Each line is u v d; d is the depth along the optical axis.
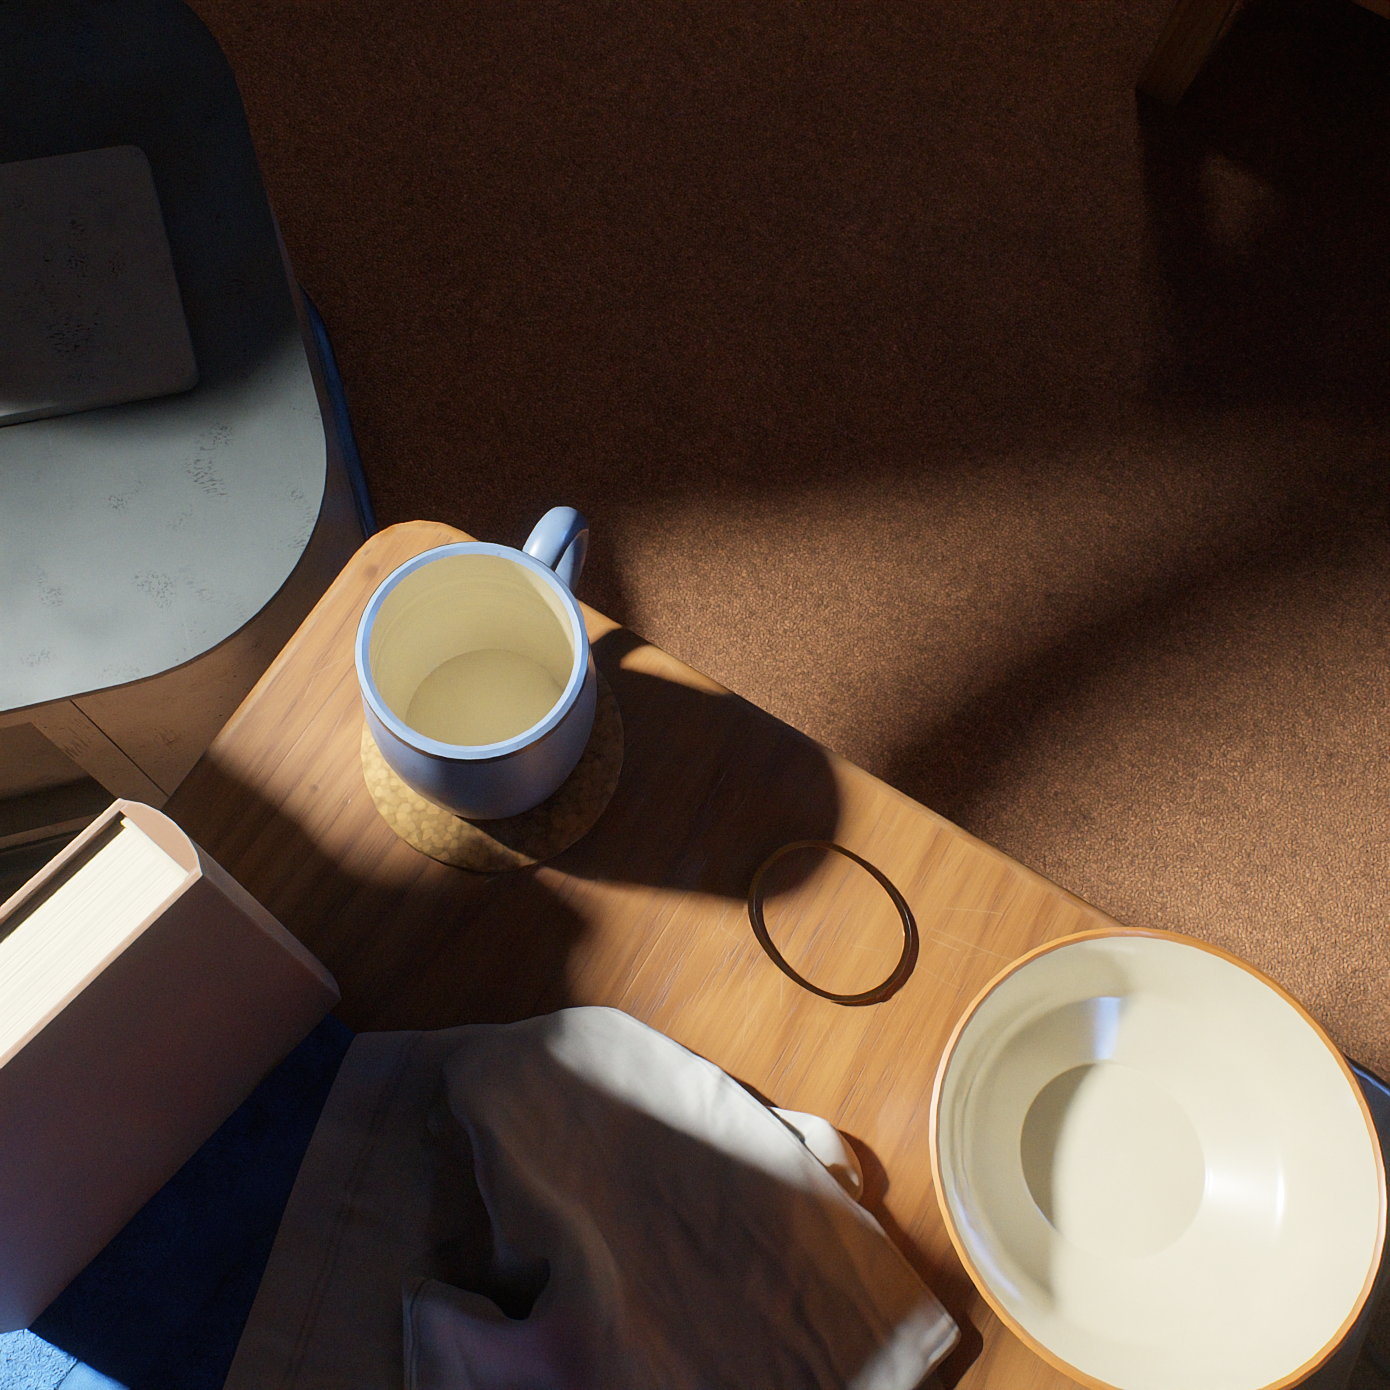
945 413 1.253
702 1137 0.549
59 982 0.361
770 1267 0.539
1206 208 1.322
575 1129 0.538
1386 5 1.226
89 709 0.861
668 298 1.271
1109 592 1.212
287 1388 0.533
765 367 1.257
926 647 1.190
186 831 0.594
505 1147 0.515
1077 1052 0.576
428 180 1.292
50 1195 0.450
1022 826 1.151
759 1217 0.540
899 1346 0.540
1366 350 1.288
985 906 0.601
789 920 0.596
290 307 0.907
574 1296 0.487
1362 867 1.156
